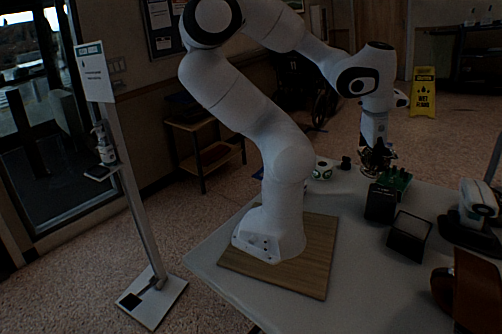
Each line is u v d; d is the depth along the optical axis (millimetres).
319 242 662
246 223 702
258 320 504
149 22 2046
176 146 2393
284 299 532
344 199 817
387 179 792
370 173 730
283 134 529
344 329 454
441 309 467
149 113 2158
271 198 607
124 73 1965
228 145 2570
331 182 921
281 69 3121
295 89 3564
